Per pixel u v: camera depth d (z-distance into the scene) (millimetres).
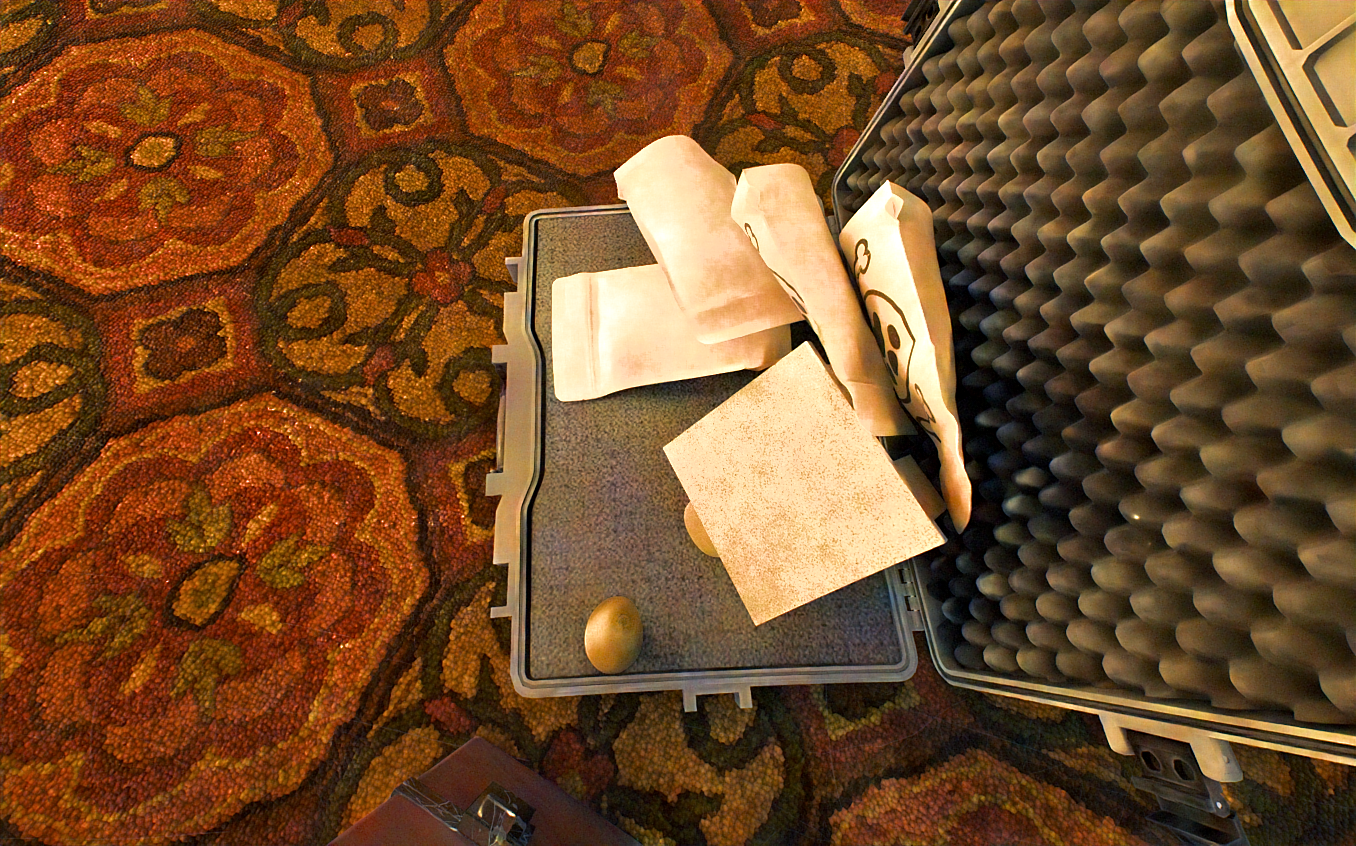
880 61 722
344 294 612
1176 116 280
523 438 493
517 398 506
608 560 458
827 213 647
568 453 488
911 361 347
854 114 695
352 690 484
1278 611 255
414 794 338
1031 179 361
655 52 730
